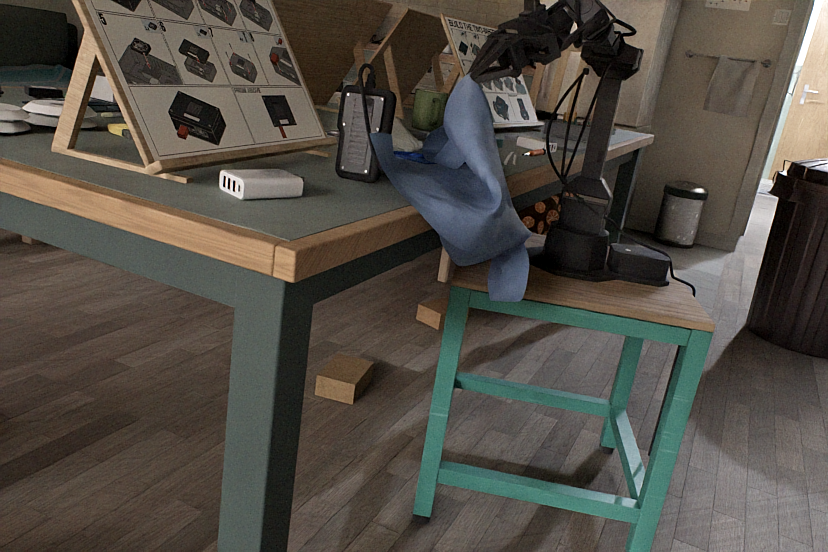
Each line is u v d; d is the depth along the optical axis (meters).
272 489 0.785
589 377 2.297
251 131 1.007
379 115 0.968
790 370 2.621
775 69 4.151
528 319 2.735
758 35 4.150
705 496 1.726
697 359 1.286
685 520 1.619
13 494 1.381
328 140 1.173
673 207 4.282
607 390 2.222
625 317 1.285
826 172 2.651
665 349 2.640
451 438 1.809
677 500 1.691
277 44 1.149
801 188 2.698
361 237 0.754
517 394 1.834
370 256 0.897
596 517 1.579
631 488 1.491
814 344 2.783
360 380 1.929
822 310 2.742
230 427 0.773
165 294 2.449
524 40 0.990
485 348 2.400
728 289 3.578
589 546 1.479
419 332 2.451
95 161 0.878
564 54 3.050
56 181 0.764
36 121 1.035
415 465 1.669
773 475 1.871
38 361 1.885
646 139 2.573
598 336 2.669
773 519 1.676
